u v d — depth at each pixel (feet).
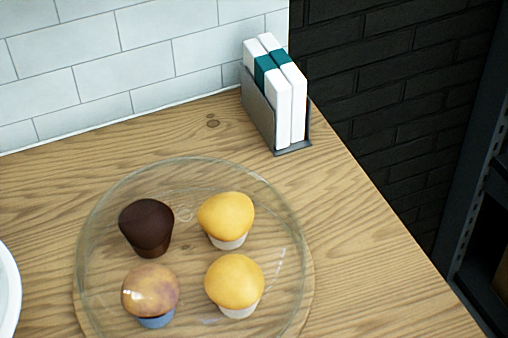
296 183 3.225
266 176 3.267
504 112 4.441
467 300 5.678
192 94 3.666
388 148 4.680
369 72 4.103
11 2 2.943
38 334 2.744
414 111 4.511
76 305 2.768
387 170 4.850
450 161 5.065
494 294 5.557
